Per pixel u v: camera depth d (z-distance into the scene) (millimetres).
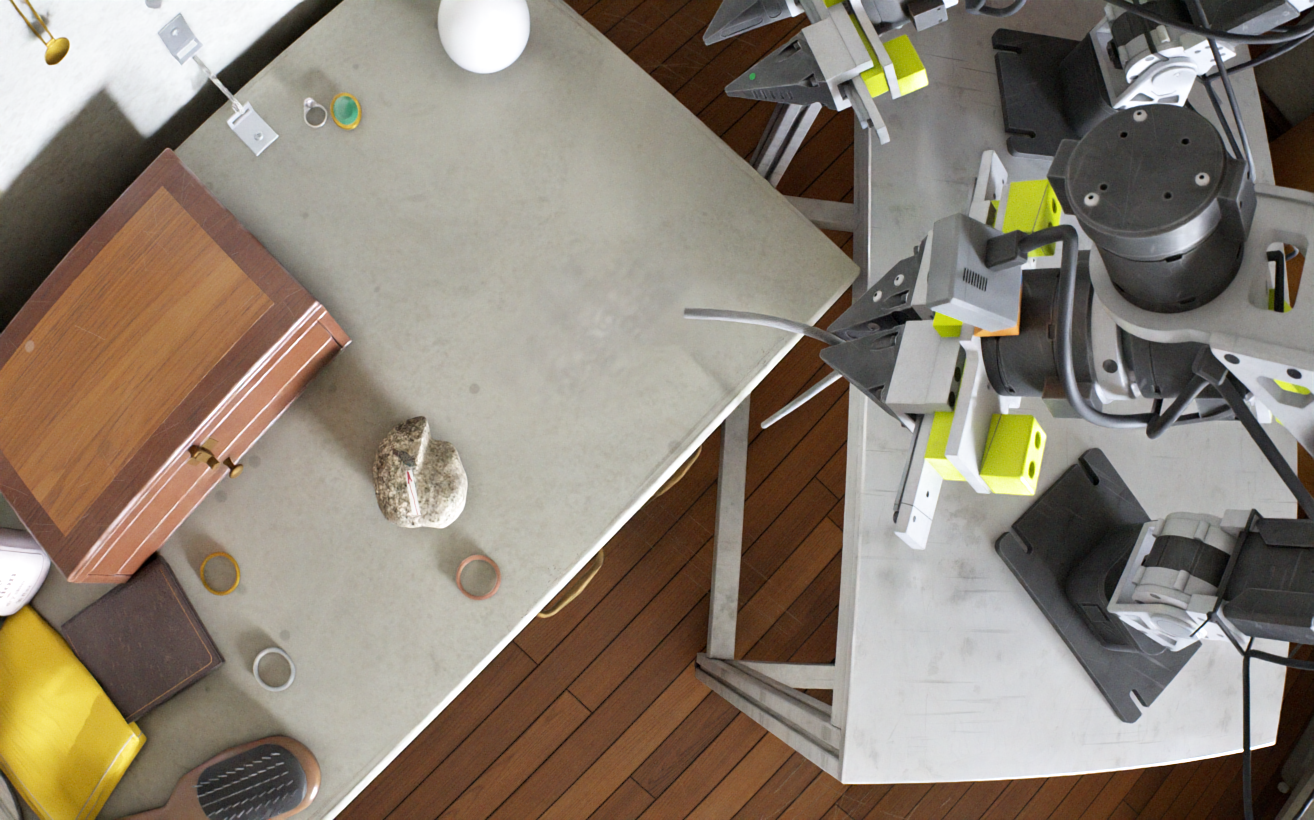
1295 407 305
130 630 673
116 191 779
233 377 616
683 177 793
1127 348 383
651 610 1571
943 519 772
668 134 799
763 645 1576
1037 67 848
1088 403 389
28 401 598
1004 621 761
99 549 594
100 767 653
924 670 748
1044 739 746
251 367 619
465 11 705
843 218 1575
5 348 603
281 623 700
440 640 710
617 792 1511
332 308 747
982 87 849
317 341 680
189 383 612
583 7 1756
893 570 761
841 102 611
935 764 735
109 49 635
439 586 717
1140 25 689
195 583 699
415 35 796
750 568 1598
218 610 697
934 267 368
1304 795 1256
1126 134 321
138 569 686
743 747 1543
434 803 1481
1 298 728
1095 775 1581
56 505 588
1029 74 846
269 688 687
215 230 633
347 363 741
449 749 1500
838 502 1631
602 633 1557
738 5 632
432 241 764
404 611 711
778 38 1780
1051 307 395
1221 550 596
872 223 813
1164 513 791
